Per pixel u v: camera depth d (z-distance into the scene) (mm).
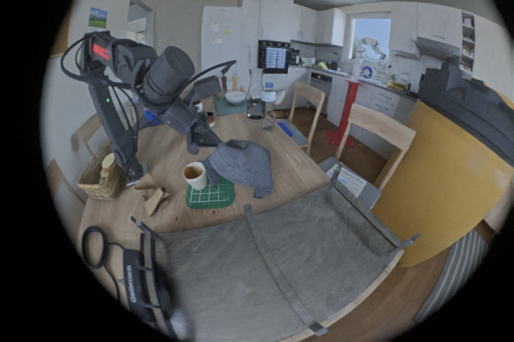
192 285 88
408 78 1482
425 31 860
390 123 612
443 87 341
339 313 67
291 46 2894
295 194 332
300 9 2229
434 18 674
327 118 2587
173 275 89
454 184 248
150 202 200
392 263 134
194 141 199
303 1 2243
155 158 362
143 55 138
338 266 148
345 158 1600
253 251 177
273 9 1853
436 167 358
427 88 465
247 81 2258
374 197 599
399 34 1194
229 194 308
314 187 354
